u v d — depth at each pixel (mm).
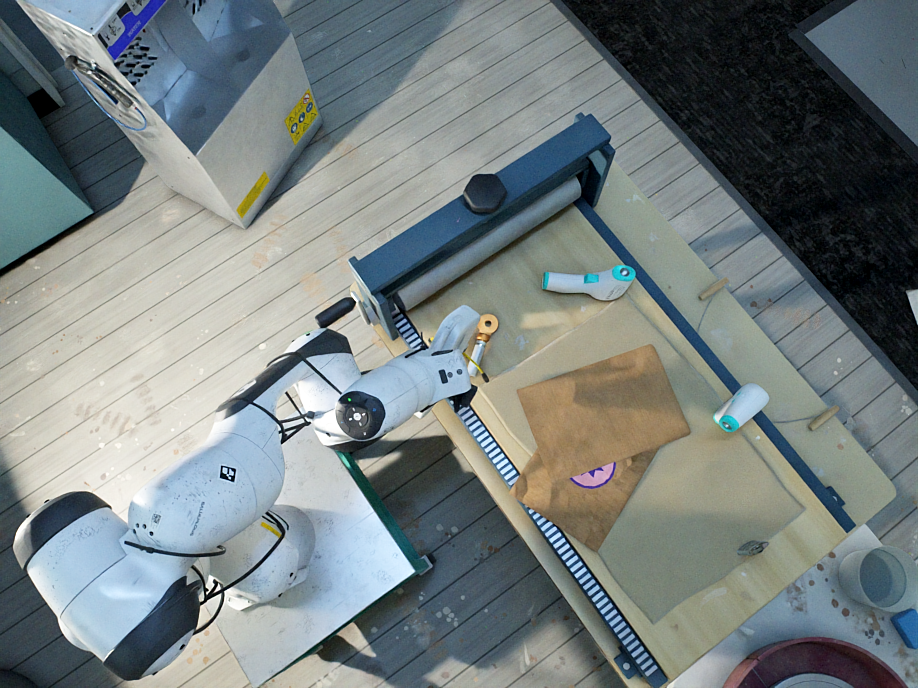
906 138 2258
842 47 2361
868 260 2141
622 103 2309
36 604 1889
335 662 1840
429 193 2224
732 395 1255
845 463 1277
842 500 1247
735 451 1223
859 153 2247
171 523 703
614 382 1260
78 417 2035
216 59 1747
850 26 2386
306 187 2237
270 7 1833
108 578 693
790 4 2417
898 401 2015
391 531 1719
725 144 2261
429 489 1964
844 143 2258
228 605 1349
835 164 2236
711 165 2237
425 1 2438
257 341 2093
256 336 2097
